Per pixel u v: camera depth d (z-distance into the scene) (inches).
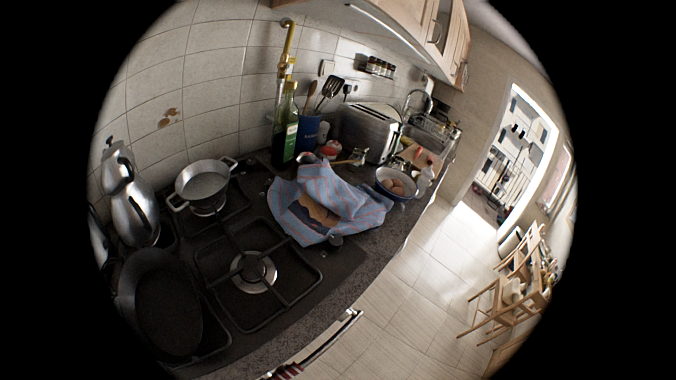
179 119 14.63
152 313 5.48
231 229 15.89
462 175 84.30
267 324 10.41
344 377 27.29
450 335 36.76
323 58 24.91
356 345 35.56
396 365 30.32
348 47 26.50
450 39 25.24
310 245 16.83
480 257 65.68
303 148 27.65
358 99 38.72
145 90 8.48
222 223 15.81
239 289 11.91
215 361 6.32
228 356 7.19
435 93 77.18
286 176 23.91
